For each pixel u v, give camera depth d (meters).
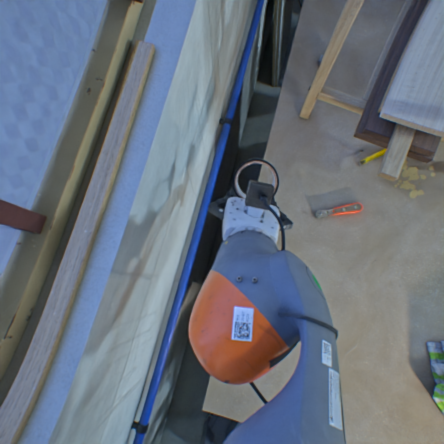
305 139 0.880
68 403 0.370
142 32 0.455
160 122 0.432
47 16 0.337
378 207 0.836
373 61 0.924
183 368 1.603
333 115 0.893
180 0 0.465
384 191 0.845
